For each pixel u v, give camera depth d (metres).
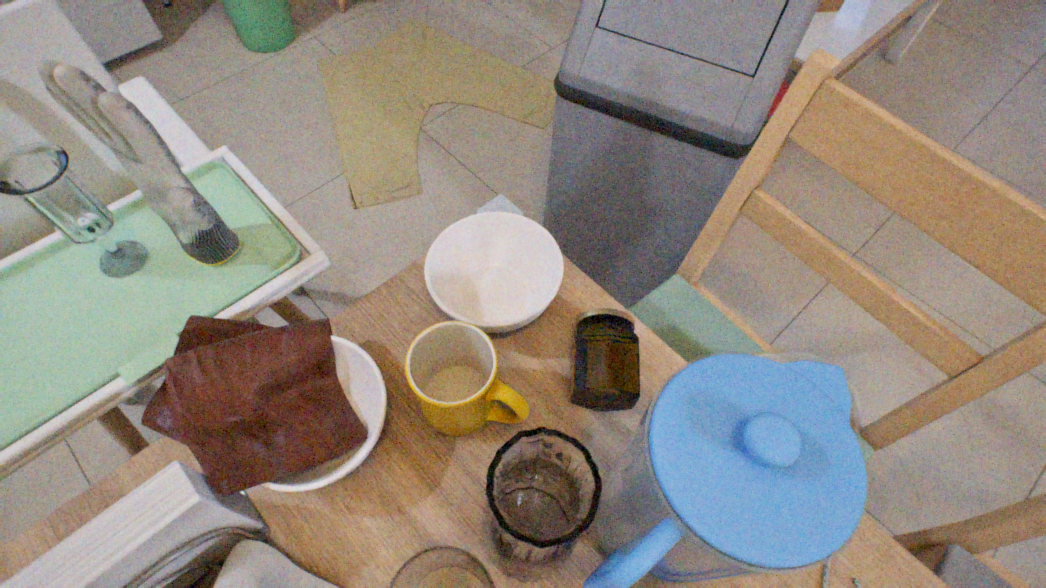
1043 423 1.350
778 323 1.466
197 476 0.419
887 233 1.625
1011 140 1.829
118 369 0.556
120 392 0.554
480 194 1.657
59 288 0.614
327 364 0.529
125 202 0.664
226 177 0.699
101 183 0.866
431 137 1.770
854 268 0.751
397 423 0.550
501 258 0.632
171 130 0.758
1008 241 0.600
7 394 0.553
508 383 0.574
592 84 0.950
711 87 0.890
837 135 0.683
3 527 1.174
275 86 1.864
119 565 0.374
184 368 0.488
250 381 0.497
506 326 0.536
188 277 0.625
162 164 0.502
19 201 0.808
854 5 1.411
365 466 0.529
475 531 0.503
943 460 1.298
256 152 1.715
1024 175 1.753
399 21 2.056
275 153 1.715
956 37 2.093
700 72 0.890
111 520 0.382
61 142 0.801
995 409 1.364
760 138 0.763
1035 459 1.306
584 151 1.079
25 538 0.491
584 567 0.491
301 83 1.875
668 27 0.888
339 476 0.459
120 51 1.839
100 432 1.276
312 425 0.505
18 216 0.817
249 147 1.724
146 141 0.473
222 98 1.828
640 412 0.563
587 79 0.947
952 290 1.532
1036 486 1.275
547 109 1.841
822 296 1.512
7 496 1.204
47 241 0.633
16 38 0.708
